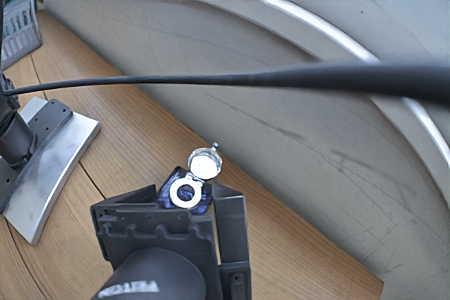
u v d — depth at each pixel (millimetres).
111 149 225
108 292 51
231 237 115
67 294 111
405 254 149
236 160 288
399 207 135
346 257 206
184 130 270
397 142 111
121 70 355
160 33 215
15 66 266
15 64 270
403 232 142
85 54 332
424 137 72
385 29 96
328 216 226
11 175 135
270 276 180
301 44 103
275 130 203
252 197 235
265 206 231
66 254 138
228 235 115
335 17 124
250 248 197
